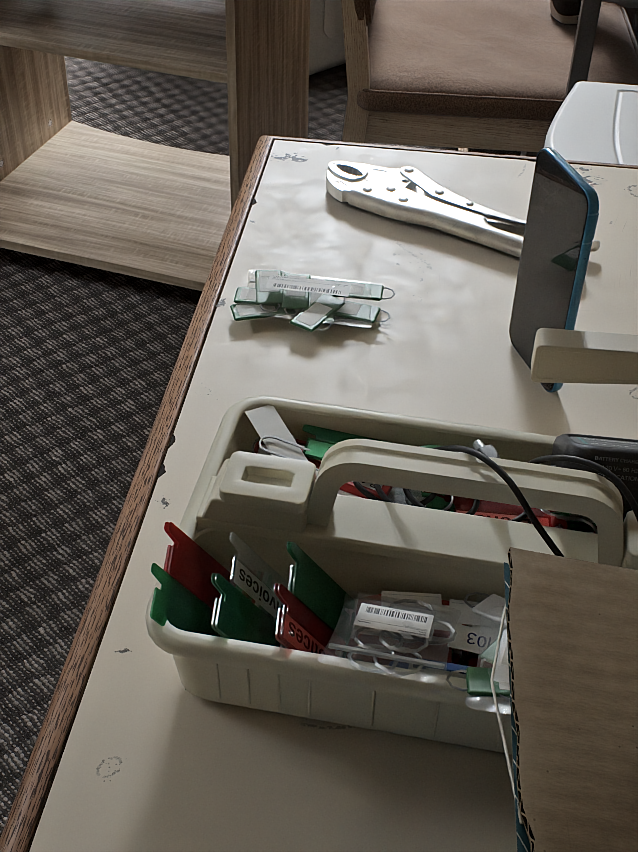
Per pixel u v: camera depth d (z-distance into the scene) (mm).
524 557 385
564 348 703
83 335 2068
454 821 529
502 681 505
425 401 764
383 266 890
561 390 777
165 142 2651
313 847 518
